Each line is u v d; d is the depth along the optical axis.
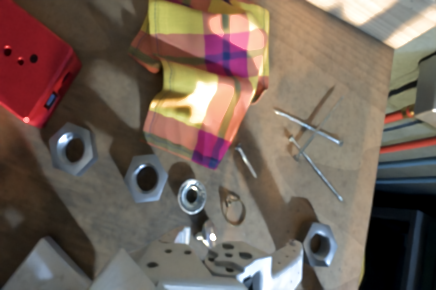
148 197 0.221
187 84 0.217
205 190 0.247
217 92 0.236
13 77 0.200
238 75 0.256
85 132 0.217
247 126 0.262
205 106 0.244
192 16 0.231
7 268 0.209
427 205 0.984
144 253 0.114
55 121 0.229
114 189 0.232
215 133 0.248
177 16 0.232
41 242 0.203
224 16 0.229
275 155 0.264
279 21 0.282
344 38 0.296
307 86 0.280
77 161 0.215
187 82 0.217
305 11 0.290
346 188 0.275
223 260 0.110
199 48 0.240
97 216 0.227
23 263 0.199
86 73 0.238
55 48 0.208
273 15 0.282
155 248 0.116
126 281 0.082
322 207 0.268
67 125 0.215
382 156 0.705
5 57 0.200
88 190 0.228
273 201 0.258
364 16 0.280
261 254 0.119
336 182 0.274
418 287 0.817
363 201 0.277
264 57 0.270
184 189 0.233
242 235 0.249
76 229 0.222
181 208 0.241
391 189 0.959
